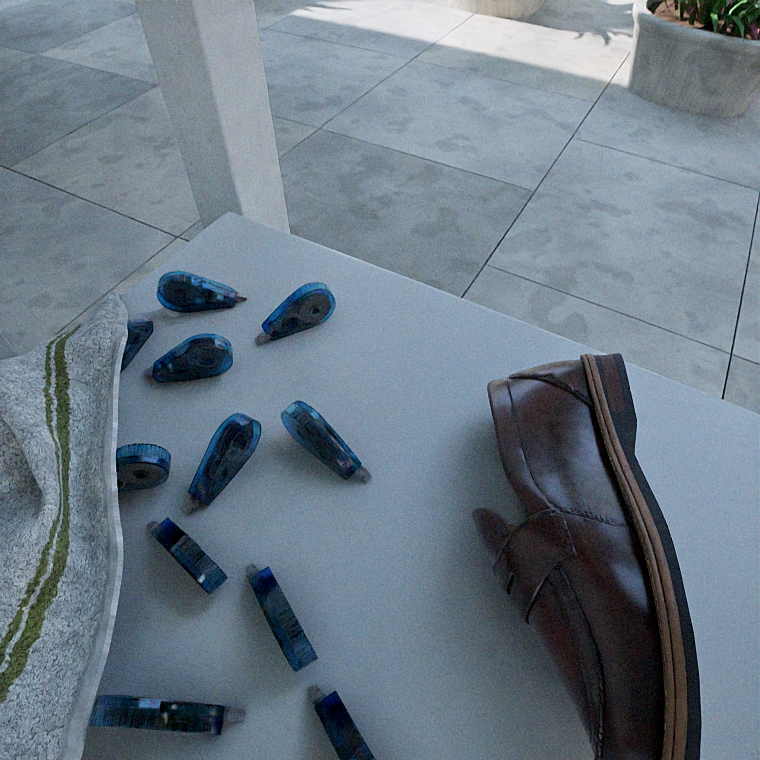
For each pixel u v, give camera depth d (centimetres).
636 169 297.8
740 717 30.3
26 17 472.5
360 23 441.5
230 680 31.9
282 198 75.3
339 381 46.2
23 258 251.3
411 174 293.3
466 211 271.6
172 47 54.8
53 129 331.8
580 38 422.9
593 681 24.3
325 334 49.6
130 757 29.4
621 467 31.1
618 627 24.3
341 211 271.9
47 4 494.6
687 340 216.6
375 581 35.7
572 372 37.7
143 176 294.5
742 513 38.4
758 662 32.2
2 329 222.1
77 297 233.8
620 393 35.3
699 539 37.3
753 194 283.7
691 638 22.6
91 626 31.8
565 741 29.9
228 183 66.1
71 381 42.3
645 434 42.8
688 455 41.5
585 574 26.3
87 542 36.0
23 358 44.5
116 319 45.7
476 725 30.4
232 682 31.9
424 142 315.1
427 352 48.2
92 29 445.2
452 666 32.4
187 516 38.6
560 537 27.9
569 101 350.2
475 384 46.0
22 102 358.1
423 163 300.4
